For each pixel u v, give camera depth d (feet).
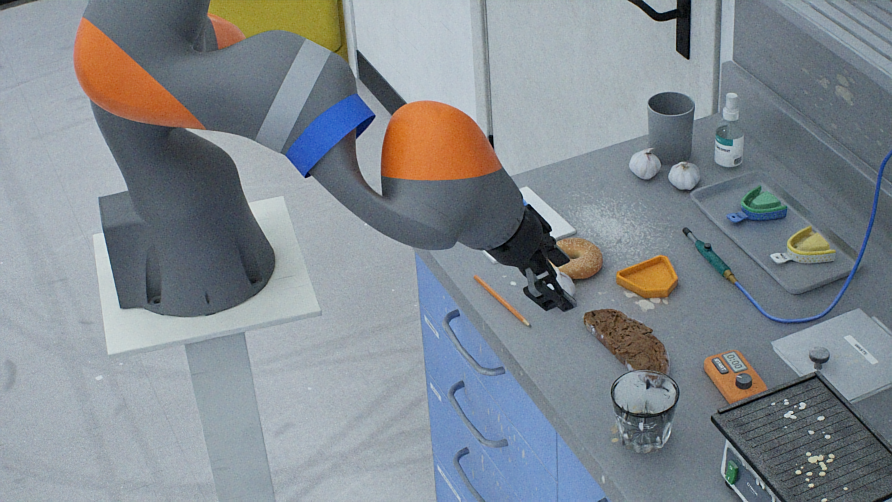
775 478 5.716
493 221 5.902
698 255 7.496
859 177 7.458
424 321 8.401
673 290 7.280
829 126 7.701
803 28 6.479
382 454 10.766
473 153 5.698
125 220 7.345
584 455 6.479
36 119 15.067
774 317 7.025
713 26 8.442
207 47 6.527
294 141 5.660
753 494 5.911
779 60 7.961
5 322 12.319
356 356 11.678
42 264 12.966
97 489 10.635
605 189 8.027
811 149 7.804
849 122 7.516
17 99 15.449
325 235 13.030
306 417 11.140
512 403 7.414
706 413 6.553
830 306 7.004
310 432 11.004
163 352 11.868
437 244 5.762
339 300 12.270
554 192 8.035
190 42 5.683
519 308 7.248
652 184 8.038
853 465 5.736
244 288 7.521
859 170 7.443
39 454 10.971
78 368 11.769
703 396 6.645
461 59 12.450
